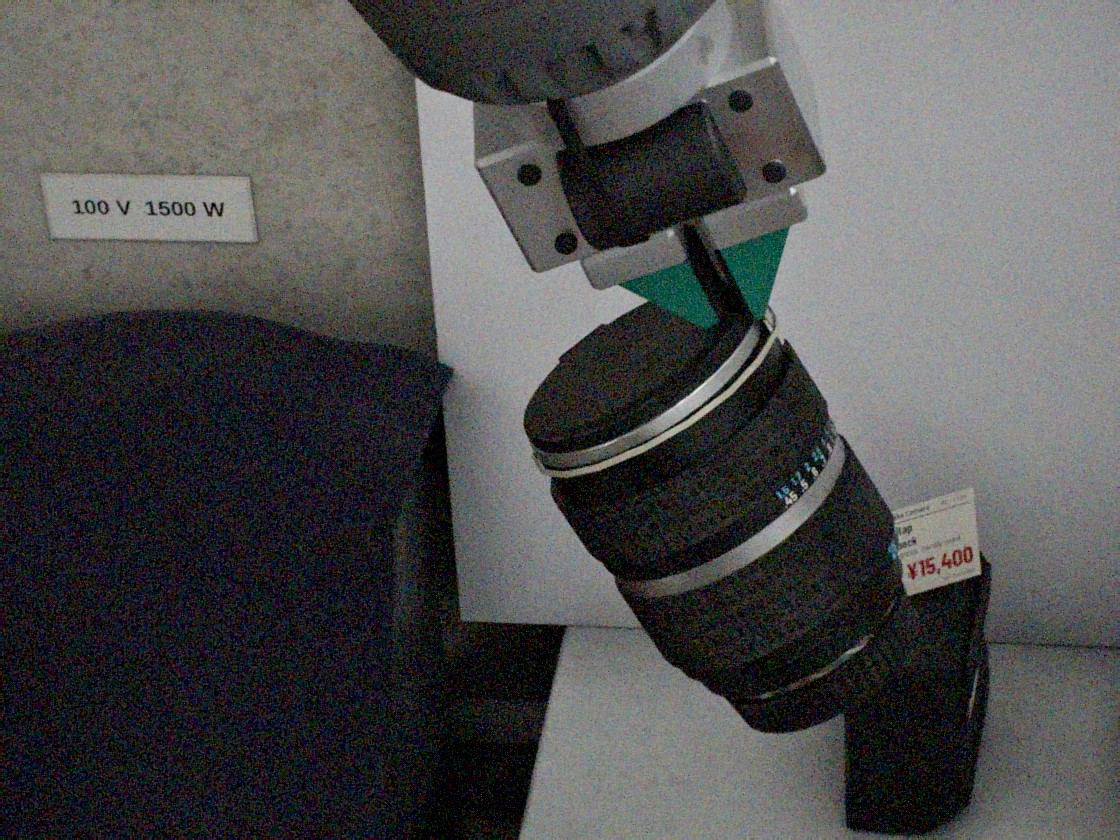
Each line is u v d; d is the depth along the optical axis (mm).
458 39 723
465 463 1301
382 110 1258
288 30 1243
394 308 1313
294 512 1207
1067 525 1273
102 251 1318
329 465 1211
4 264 1329
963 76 1179
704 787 1247
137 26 1252
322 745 1185
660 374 826
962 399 1250
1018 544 1281
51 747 1201
